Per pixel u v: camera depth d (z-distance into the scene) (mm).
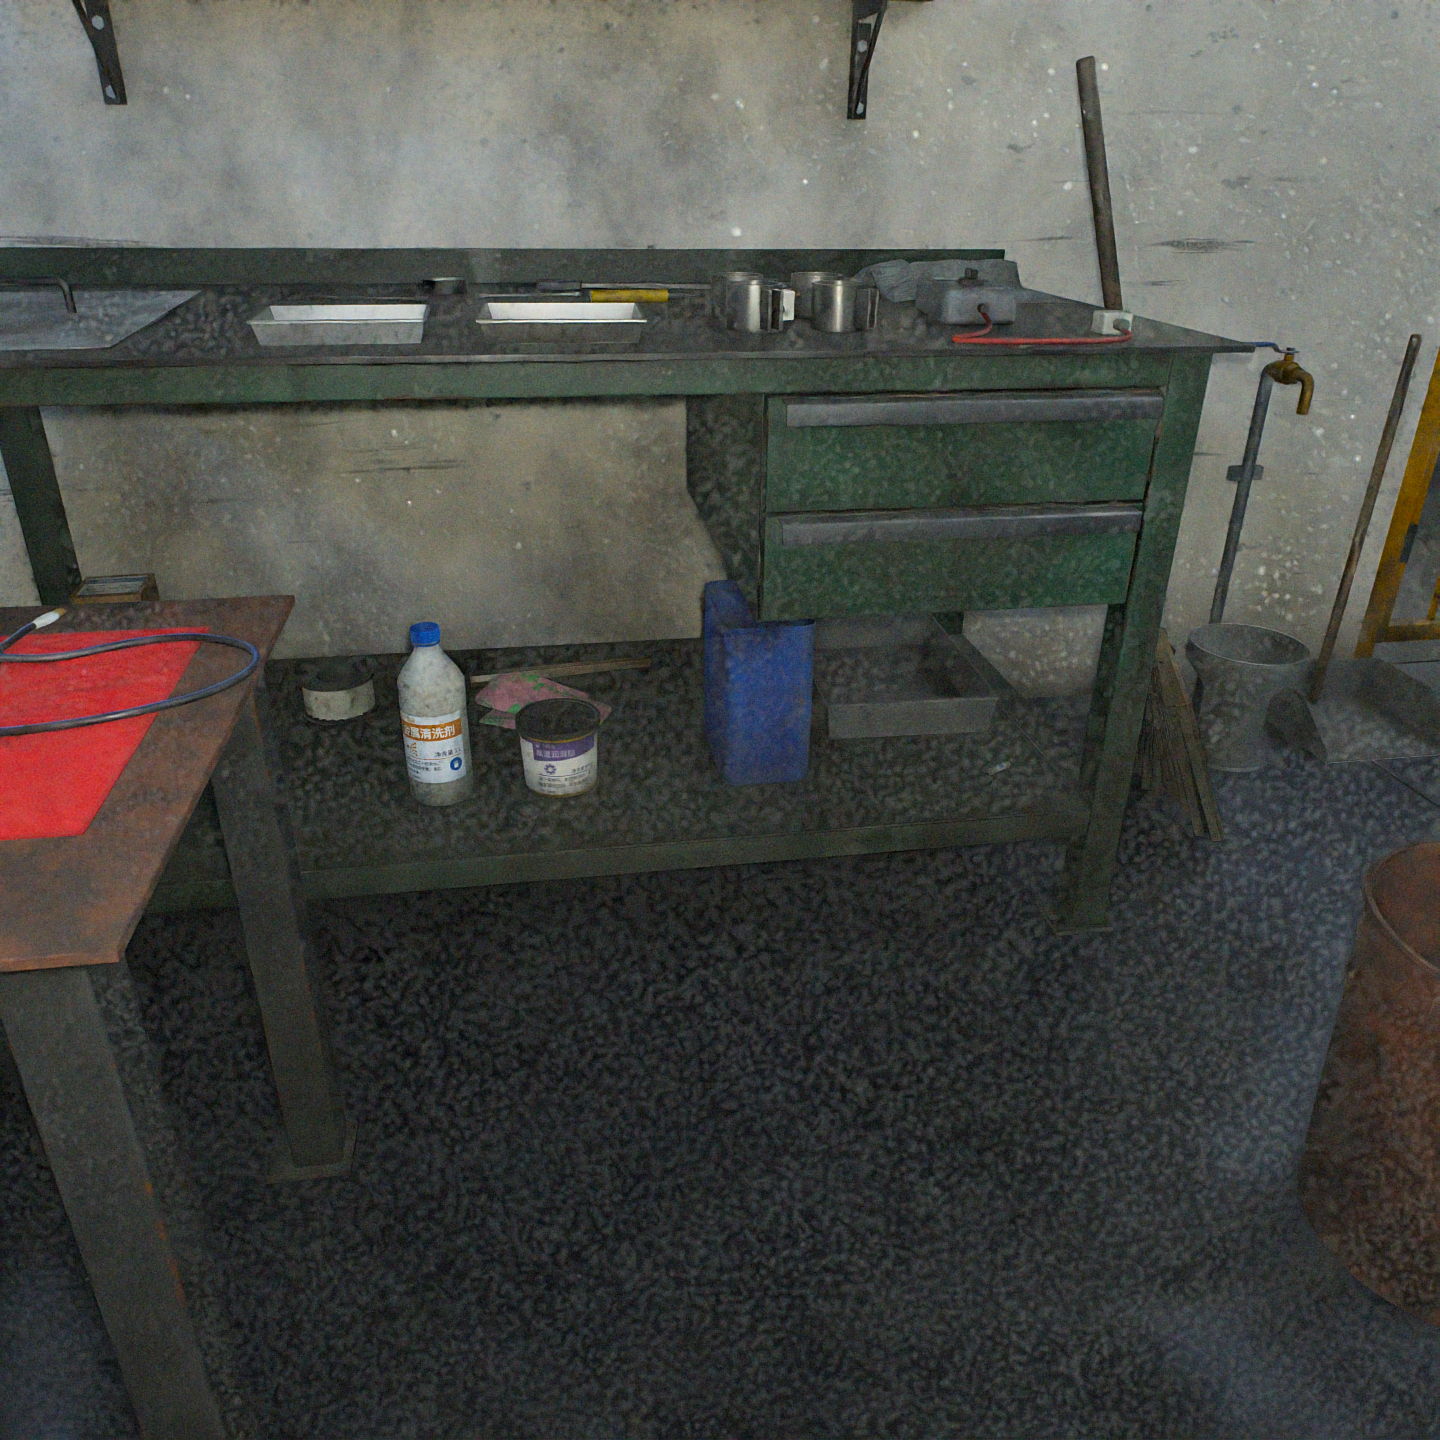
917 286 1497
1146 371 1270
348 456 1887
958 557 1332
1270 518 2228
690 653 1991
